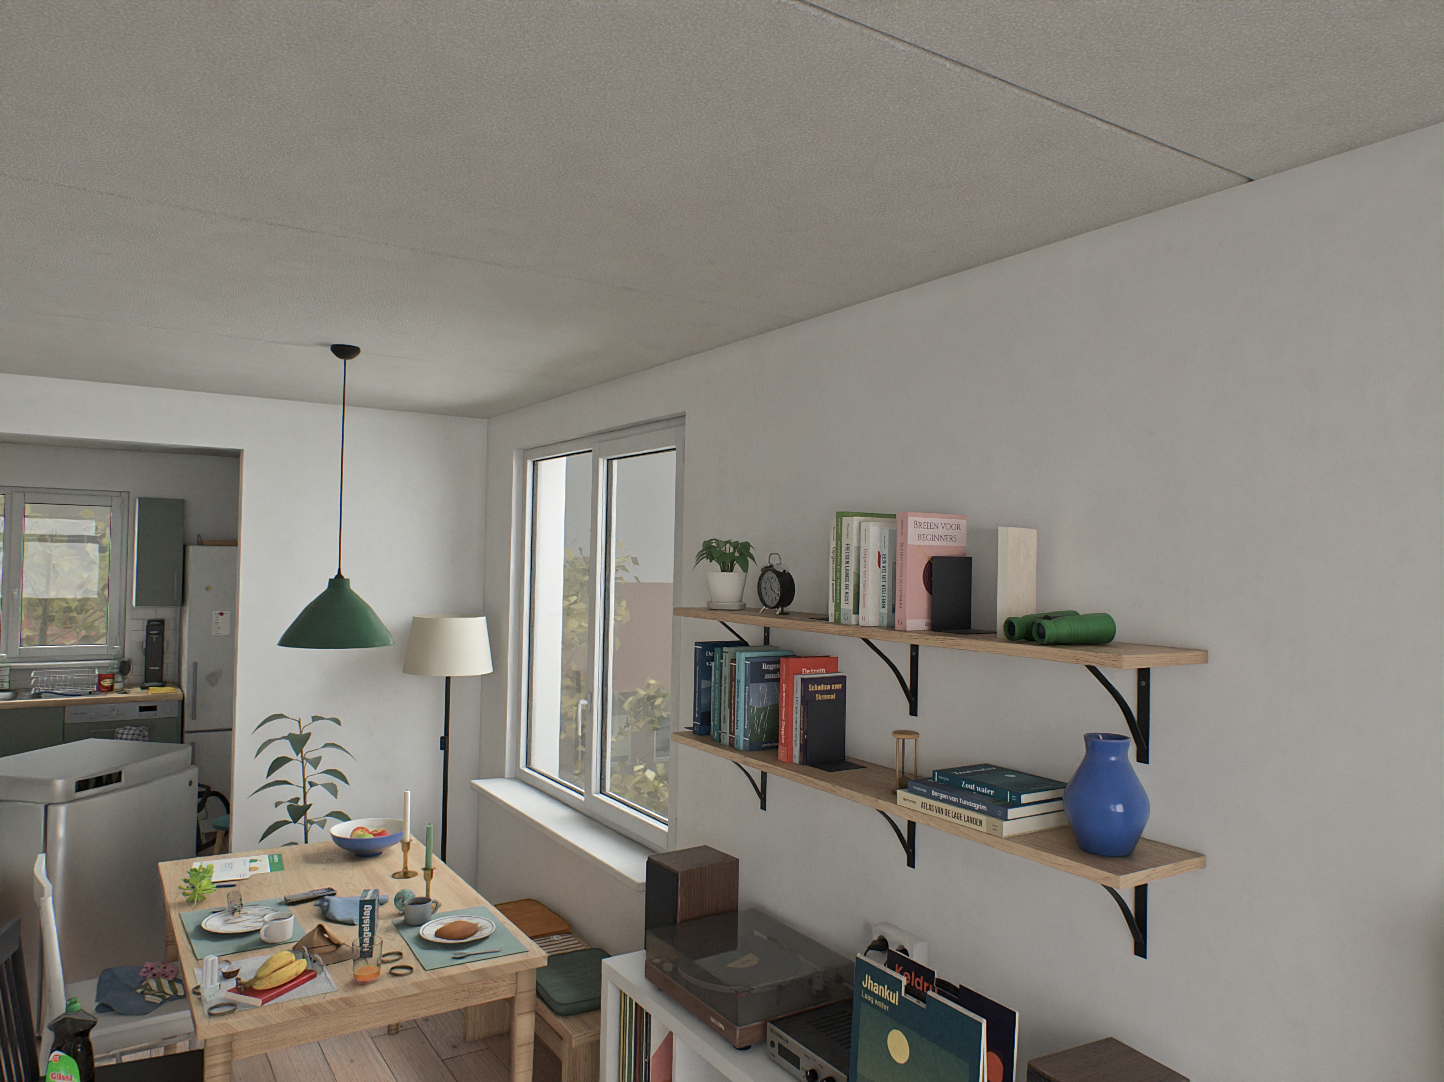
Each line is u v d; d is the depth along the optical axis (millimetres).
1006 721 2033
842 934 2447
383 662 4457
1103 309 1865
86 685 6384
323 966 2541
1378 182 1471
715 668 2616
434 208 1841
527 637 4401
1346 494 1497
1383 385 1458
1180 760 1710
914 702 2247
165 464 6761
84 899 3752
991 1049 1693
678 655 3200
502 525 4512
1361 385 1484
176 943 2757
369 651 4425
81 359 3412
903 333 2322
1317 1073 1509
